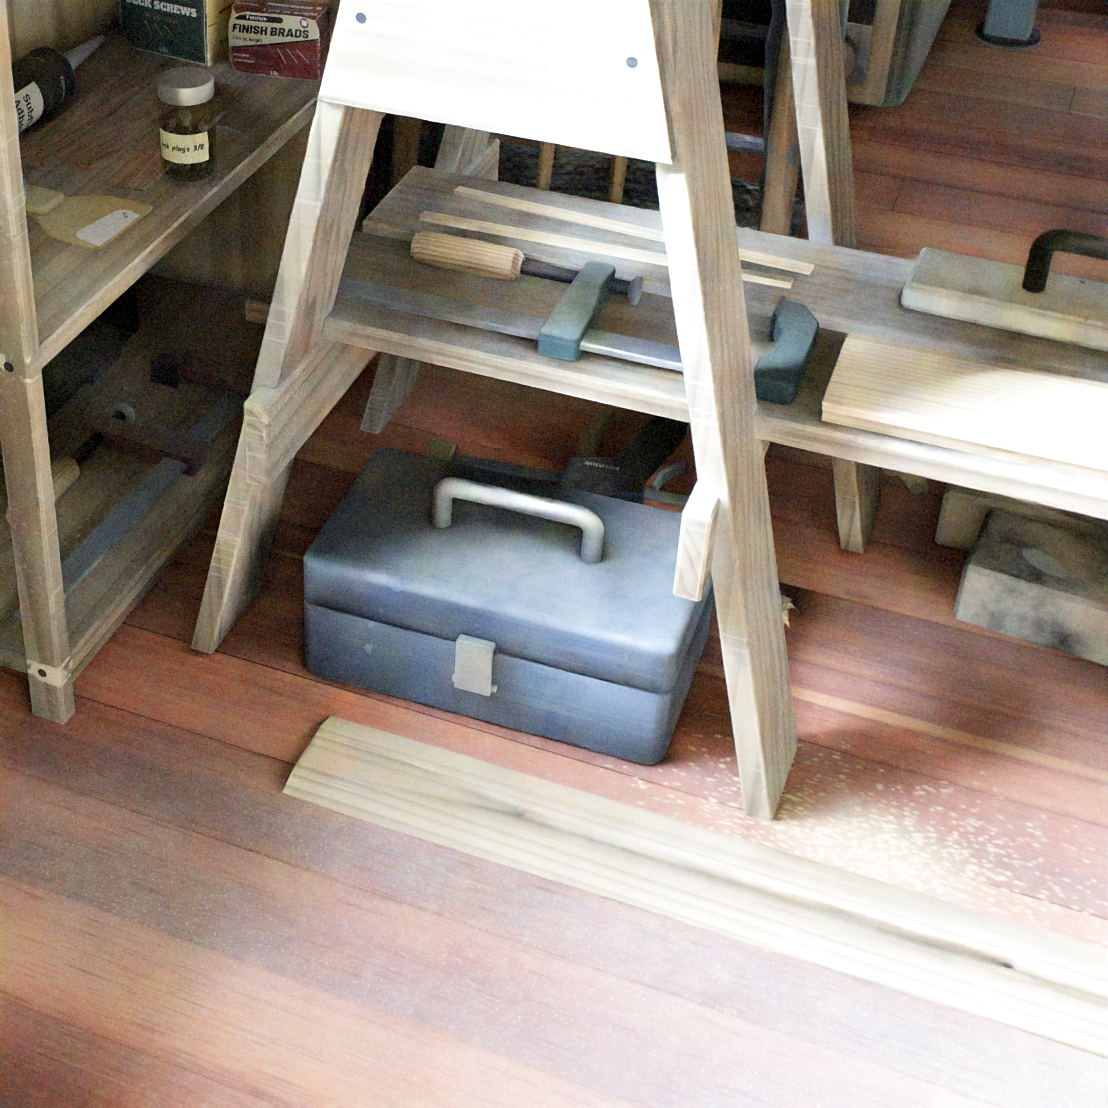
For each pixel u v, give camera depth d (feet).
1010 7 8.261
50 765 4.589
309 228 4.109
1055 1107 3.760
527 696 4.598
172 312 6.052
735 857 4.283
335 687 4.824
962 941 4.076
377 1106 3.770
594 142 3.670
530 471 5.542
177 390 5.660
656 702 4.453
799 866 4.271
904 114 7.759
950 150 7.469
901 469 4.072
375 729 4.676
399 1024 3.938
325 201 4.082
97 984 4.030
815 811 4.445
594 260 4.761
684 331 3.843
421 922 4.169
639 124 3.611
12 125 3.850
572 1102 3.776
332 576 4.646
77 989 4.019
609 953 4.093
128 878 4.282
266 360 4.347
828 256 4.772
